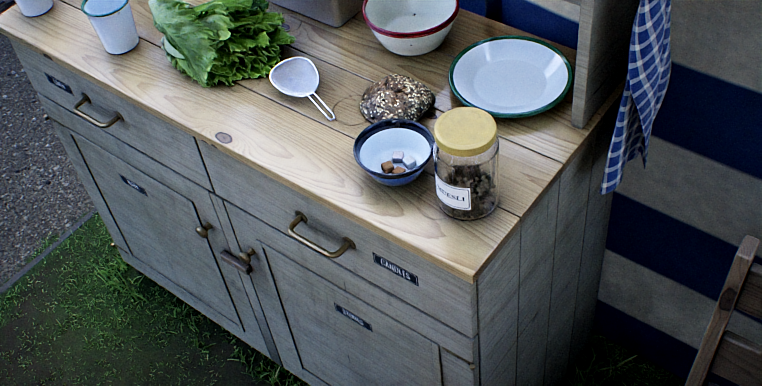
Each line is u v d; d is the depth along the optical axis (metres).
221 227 1.643
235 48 1.462
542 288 1.483
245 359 2.094
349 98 1.408
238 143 1.360
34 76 1.752
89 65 1.537
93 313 2.231
